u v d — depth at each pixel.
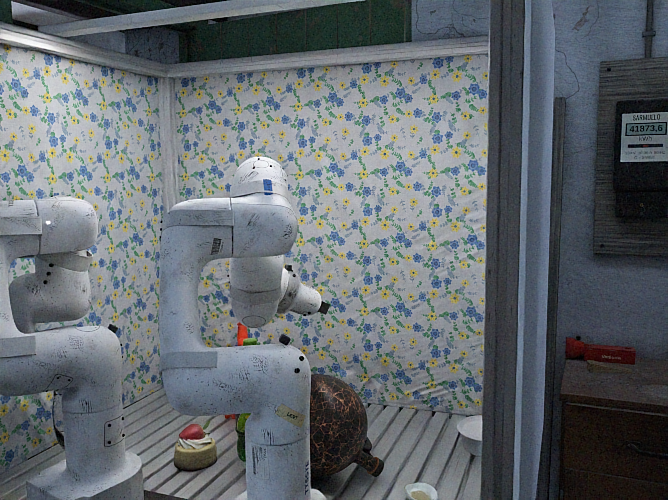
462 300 1.310
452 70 1.260
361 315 1.397
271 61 1.377
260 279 0.914
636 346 1.834
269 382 0.710
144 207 1.453
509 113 0.536
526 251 0.545
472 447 1.146
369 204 1.359
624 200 1.731
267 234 0.785
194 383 0.695
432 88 1.279
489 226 0.553
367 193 1.357
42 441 1.186
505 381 0.564
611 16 1.757
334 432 1.000
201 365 0.699
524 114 0.531
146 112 1.448
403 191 1.328
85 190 1.273
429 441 1.209
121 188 1.376
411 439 1.220
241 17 2.242
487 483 0.582
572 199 1.858
